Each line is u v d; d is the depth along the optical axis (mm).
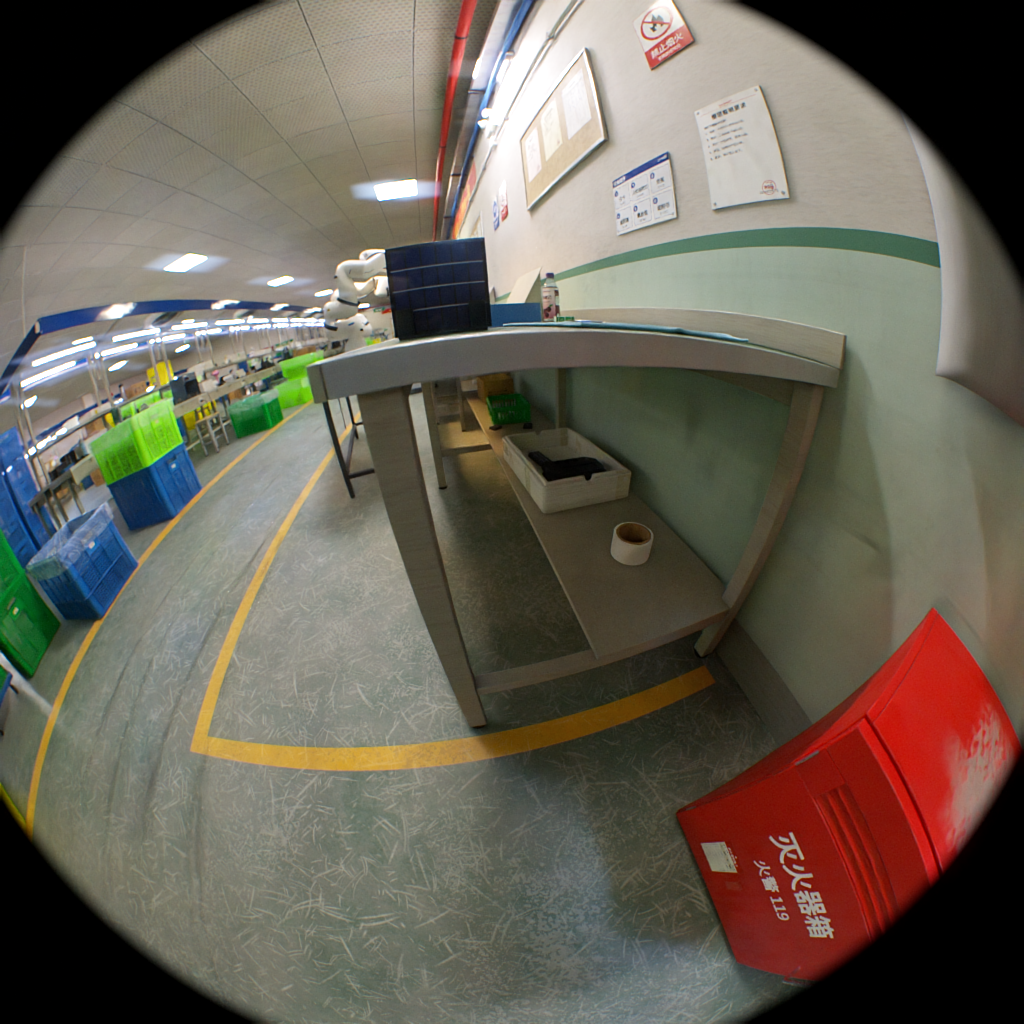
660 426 858
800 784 159
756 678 562
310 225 3331
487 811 469
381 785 511
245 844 306
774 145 151
